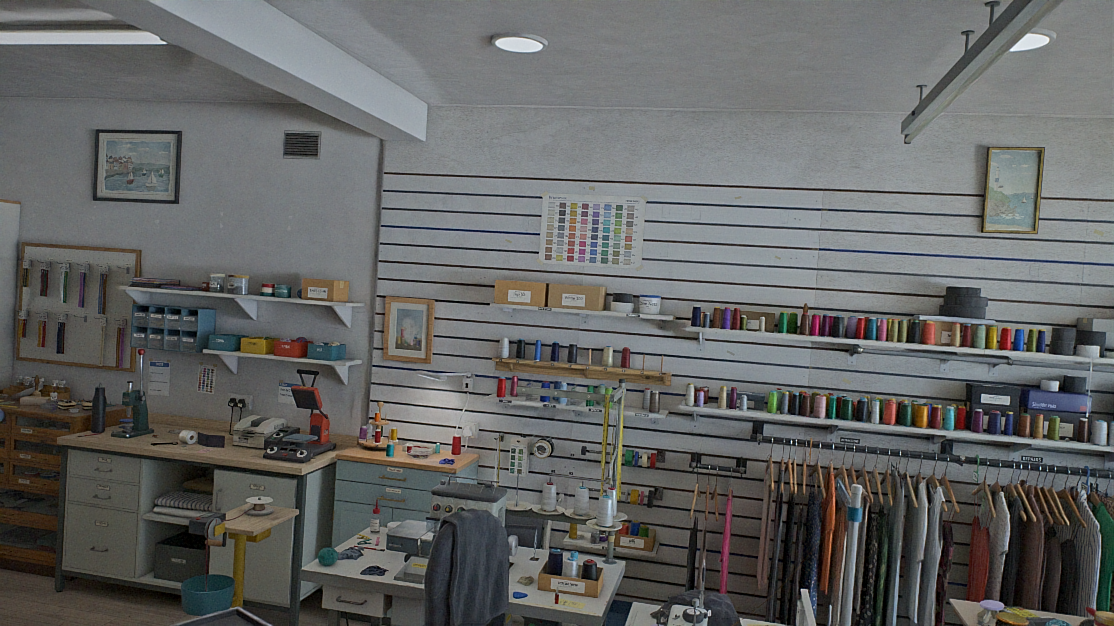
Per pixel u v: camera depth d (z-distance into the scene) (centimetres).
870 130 403.1
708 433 422.6
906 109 393.7
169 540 446.2
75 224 508.3
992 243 391.7
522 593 281.0
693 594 271.5
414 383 458.2
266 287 462.0
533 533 439.3
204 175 487.8
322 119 470.2
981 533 365.1
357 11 302.7
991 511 351.2
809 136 409.5
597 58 342.8
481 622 261.7
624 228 430.5
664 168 425.7
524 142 442.1
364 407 467.0
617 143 430.9
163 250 494.7
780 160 412.8
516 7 286.7
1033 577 344.4
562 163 437.6
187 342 480.7
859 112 404.0
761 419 416.6
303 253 474.1
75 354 507.4
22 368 518.7
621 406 318.7
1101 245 381.4
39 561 462.6
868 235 404.0
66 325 508.5
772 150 413.6
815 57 321.0
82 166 506.6
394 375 460.8
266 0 297.3
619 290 431.8
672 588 427.9
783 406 392.3
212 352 465.6
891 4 260.1
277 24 306.7
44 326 509.8
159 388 496.5
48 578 462.9
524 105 441.1
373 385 463.7
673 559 427.5
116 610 426.9
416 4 290.6
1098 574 337.7
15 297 518.7
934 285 397.7
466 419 451.7
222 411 487.4
